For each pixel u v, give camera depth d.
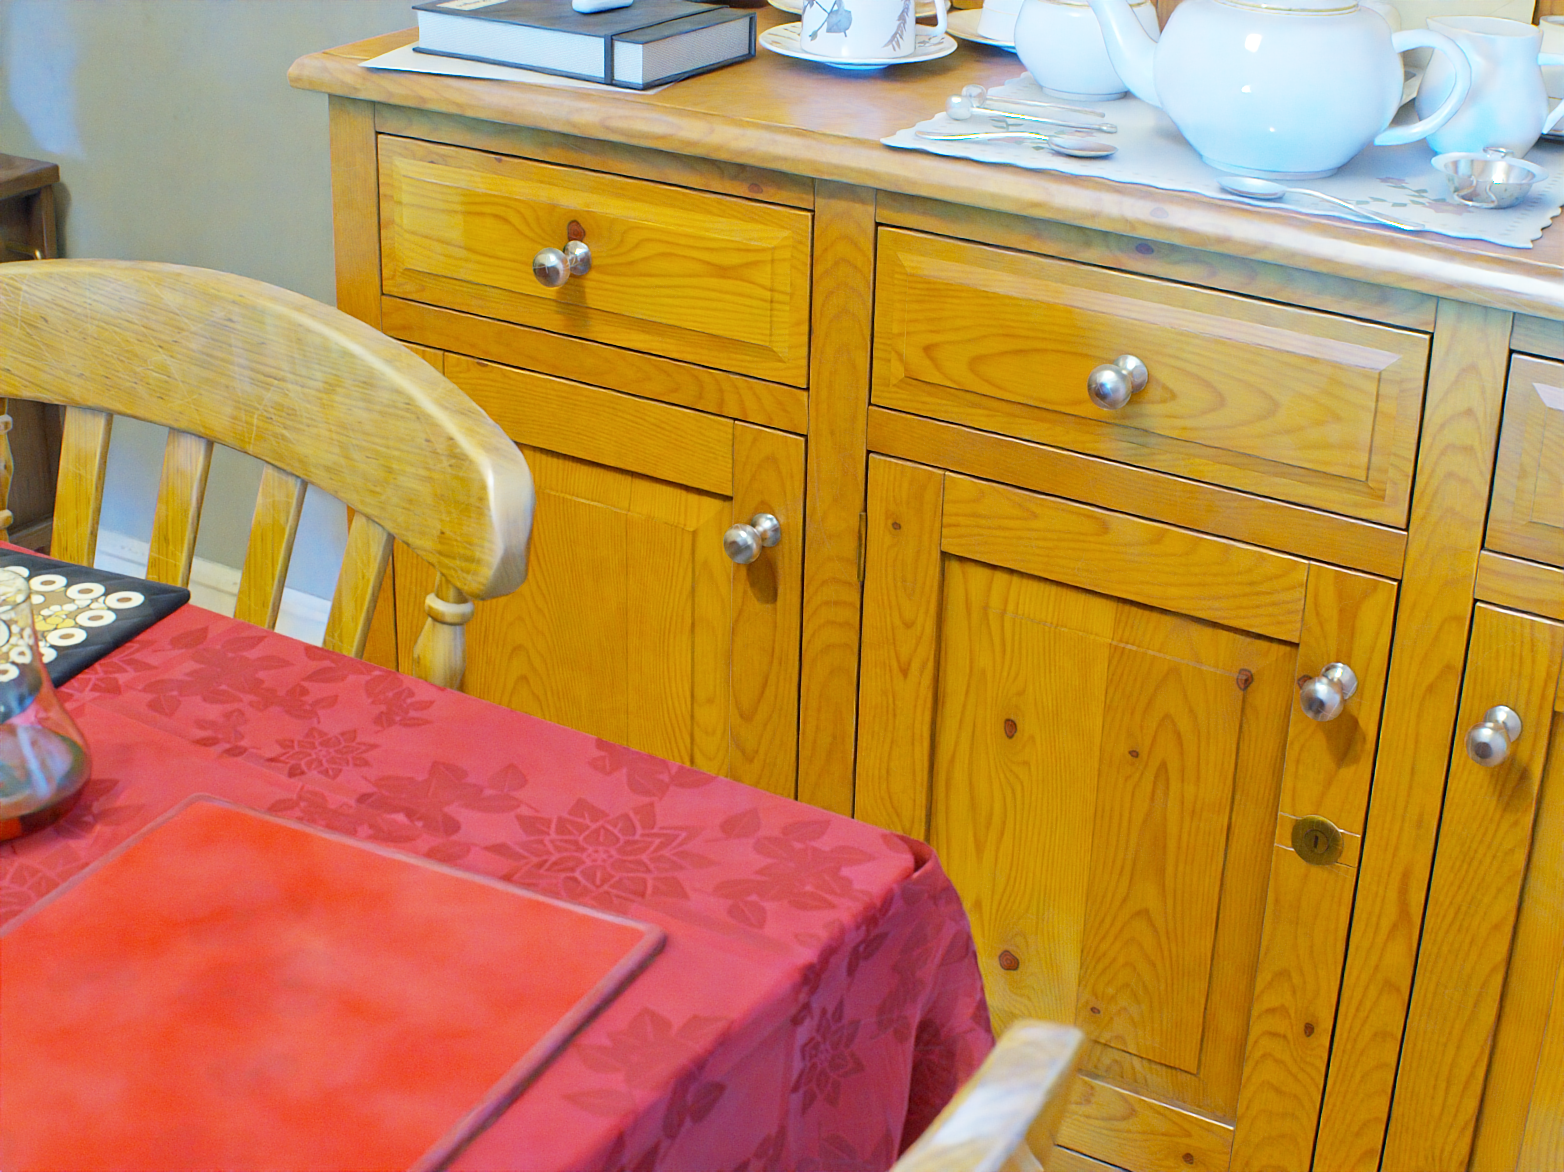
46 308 1.333
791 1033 0.888
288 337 1.233
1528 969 1.534
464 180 1.755
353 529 1.220
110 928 0.873
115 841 0.941
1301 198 1.460
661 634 1.810
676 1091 0.817
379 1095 0.788
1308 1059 1.639
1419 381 1.430
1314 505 1.495
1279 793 1.589
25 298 1.339
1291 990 1.627
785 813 0.978
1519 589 1.442
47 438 2.731
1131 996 1.700
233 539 2.708
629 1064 0.819
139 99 2.550
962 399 1.601
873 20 1.727
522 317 1.773
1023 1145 0.659
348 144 1.804
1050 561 1.610
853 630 1.715
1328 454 1.473
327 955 0.863
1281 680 1.558
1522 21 1.722
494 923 0.886
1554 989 1.522
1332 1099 1.640
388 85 1.739
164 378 1.298
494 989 0.847
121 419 2.740
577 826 0.964
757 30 1.876
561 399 1.781
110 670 1.076
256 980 0.846
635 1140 0.802
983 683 1.674
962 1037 0.969
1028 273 1.543
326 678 1.076
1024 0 1.678
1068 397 1.554
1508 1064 1.566
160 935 0.870
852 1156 0.929
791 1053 0.893
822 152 1.571
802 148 1.578
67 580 1.153
